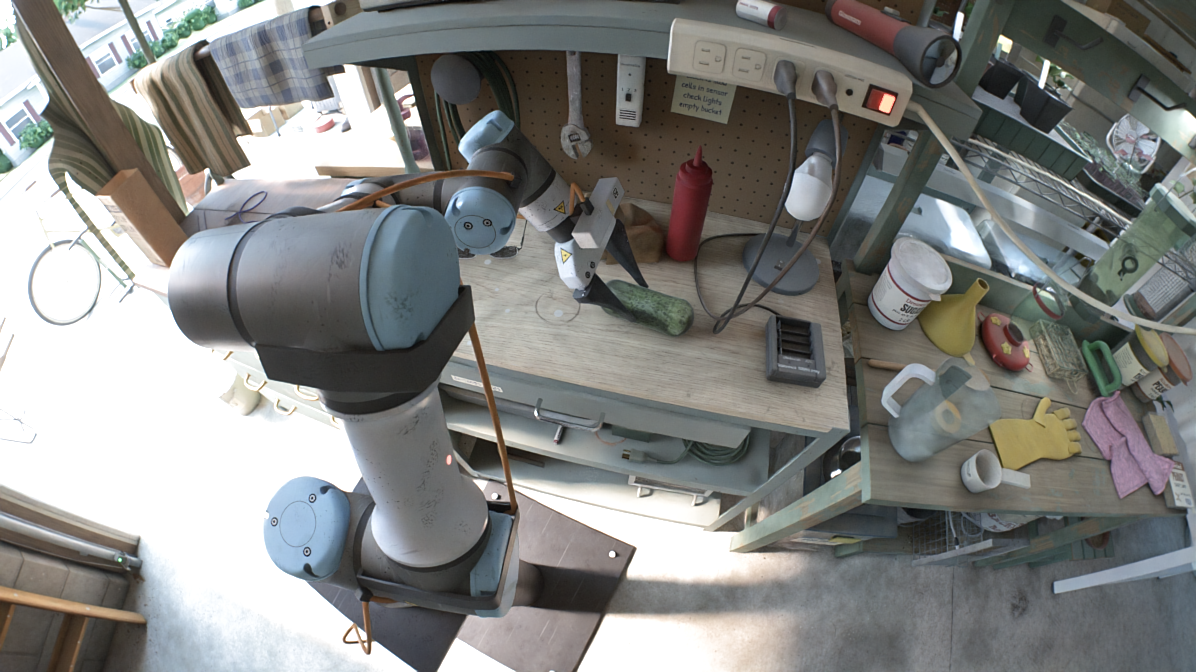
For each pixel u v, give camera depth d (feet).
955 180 2.470
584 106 2.179
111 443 4.123
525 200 1.451
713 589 3.775
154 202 2.176
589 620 3.576
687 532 4.132
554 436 2.976
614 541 4.046
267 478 4.217
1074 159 1.626
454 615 1.318
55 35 1.047
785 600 3.659
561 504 4.304
